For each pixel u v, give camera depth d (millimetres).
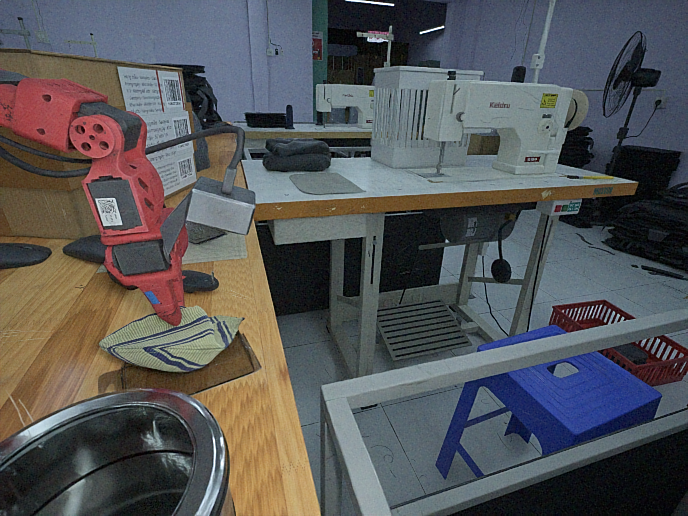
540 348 396
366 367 1220
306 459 247
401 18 11163
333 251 1413
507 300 1913
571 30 3943
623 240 2585
